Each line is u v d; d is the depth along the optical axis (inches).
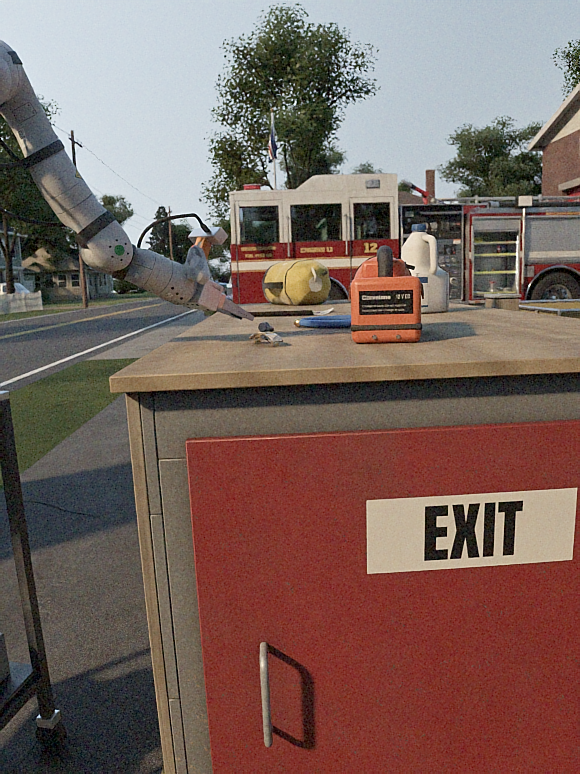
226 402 30.79
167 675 33.59
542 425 30.88
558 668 33.68
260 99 1167.92
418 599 32.44
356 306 38.69
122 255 38.01
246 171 1298.91
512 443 31.00
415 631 32.81
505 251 430.41
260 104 1148.76
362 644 32.82
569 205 411.27
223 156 1274.02
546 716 34.27
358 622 32.55
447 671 33.38
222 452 30.46
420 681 33.43
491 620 32.88
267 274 112.19
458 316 62.50
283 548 31.56
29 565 47.69
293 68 1024.89
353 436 30.58
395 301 38.23
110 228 37.49
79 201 36.09
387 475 31.04
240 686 33.02
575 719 34.42
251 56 1060.58
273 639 32.54
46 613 73.34
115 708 55.98
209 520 31.11
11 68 31.67
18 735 52.39
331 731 33.82
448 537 31.81
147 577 32.45
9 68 31.42
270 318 70.52
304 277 101.77
